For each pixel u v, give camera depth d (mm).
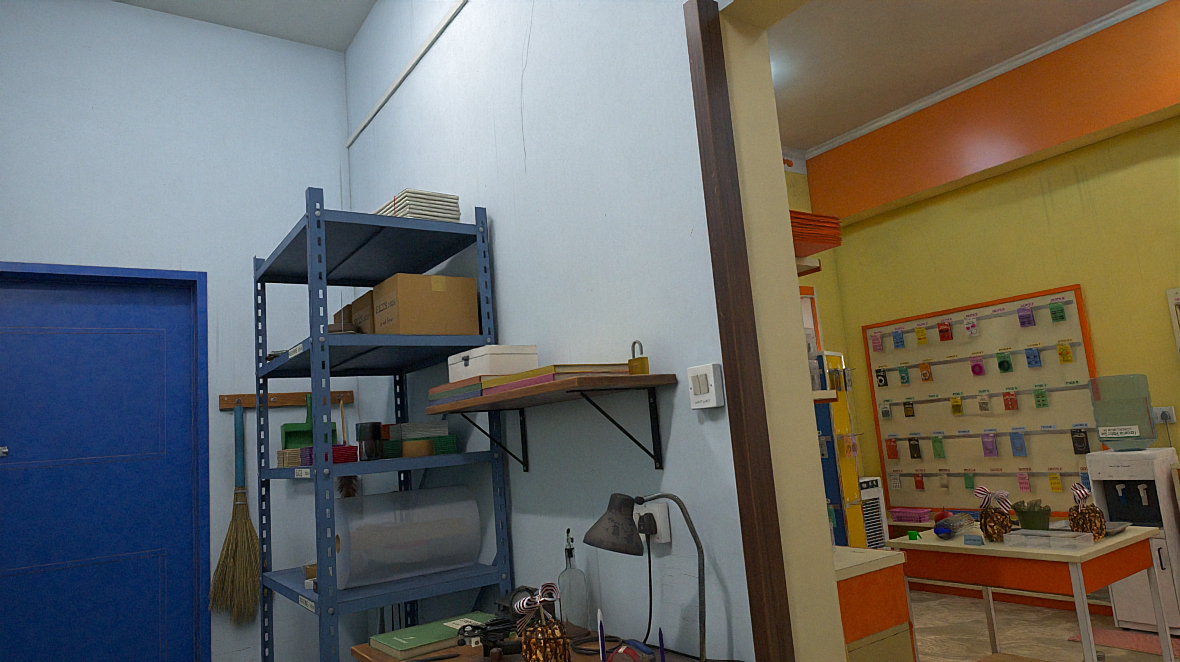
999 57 4465
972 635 3990
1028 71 4456
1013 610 4401
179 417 3215
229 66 3466
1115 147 4257
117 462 3062
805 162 5826
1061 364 4466
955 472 5000
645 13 1759
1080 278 4399
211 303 3255
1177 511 3812
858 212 5424
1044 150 4403
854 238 5692
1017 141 4504
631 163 1798
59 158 3025
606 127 1886
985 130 4665
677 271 1654
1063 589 2270
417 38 2969
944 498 5061
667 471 1675
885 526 5007
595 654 1661
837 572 1697
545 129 2136
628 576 1790
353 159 3659
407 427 2380
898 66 4471
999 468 4760
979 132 4696
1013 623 4143
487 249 2370
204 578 3065
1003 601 4605
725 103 1512
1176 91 3850
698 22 1511
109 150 3130
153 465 3132
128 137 3179
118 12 3238
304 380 3423
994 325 4797
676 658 1583
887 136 5235
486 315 2329
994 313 4797
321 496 1962
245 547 3119
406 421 2952
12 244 2890
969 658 3633
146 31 3289
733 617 1501
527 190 2219
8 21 3003
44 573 2870
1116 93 4075
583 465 1955
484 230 2375
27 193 2944
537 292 2163
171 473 3164
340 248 2496
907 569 2698
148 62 3272
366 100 3500
